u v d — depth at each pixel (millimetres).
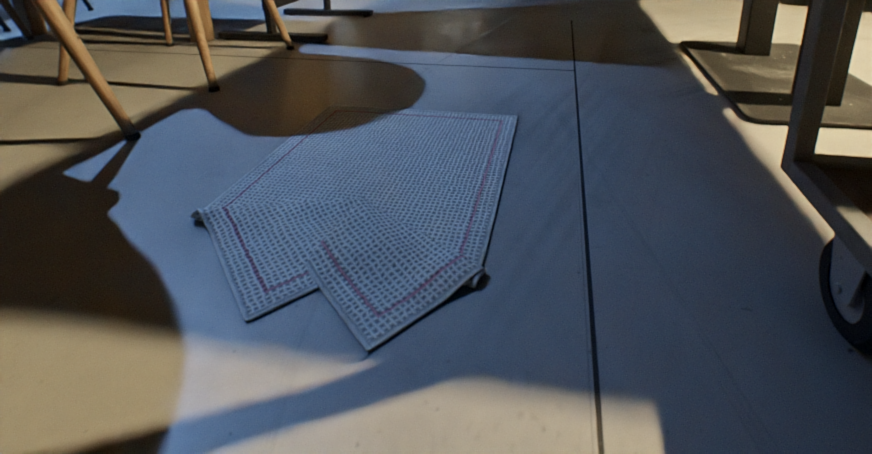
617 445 441
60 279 649
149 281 644
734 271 650
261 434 454
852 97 1202
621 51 1656
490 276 646
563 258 678
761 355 528
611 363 521
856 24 1085
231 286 628
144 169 926
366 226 710
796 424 457
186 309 598
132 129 1044
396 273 641
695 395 485
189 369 519
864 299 502
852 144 992
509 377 506
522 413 470
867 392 486
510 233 731
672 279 637
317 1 2643
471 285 624
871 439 444
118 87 1366
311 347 544
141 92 1326
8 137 1066
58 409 479
